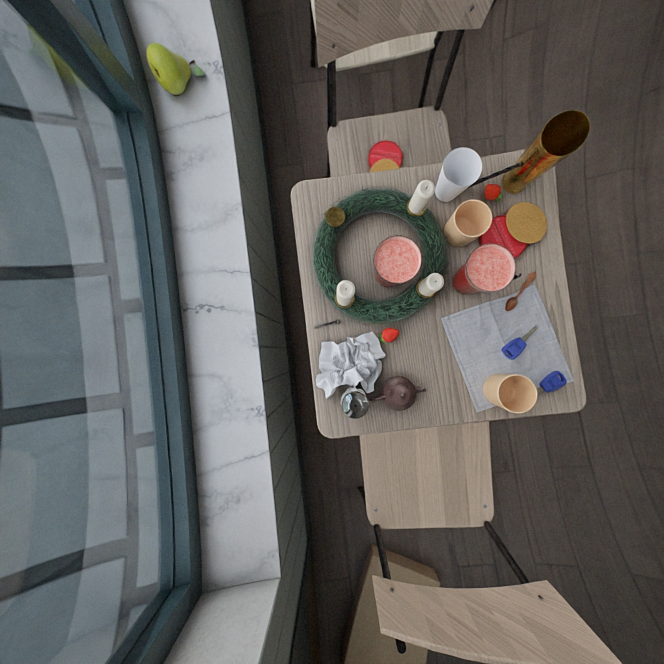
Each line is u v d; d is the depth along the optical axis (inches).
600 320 62.47
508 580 60.63
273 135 64.07
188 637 31.80
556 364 33.08
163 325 34.93
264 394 37.41
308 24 64.83
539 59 64.42
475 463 43.59
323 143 63.99
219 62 38.50
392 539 60.89
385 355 32.05
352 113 64.21
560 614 32.45
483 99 64.23
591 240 63.09
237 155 39.03
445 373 33.10
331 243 31.89
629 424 61.70
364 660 56.95
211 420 36.85
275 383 44.43
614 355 62.21
